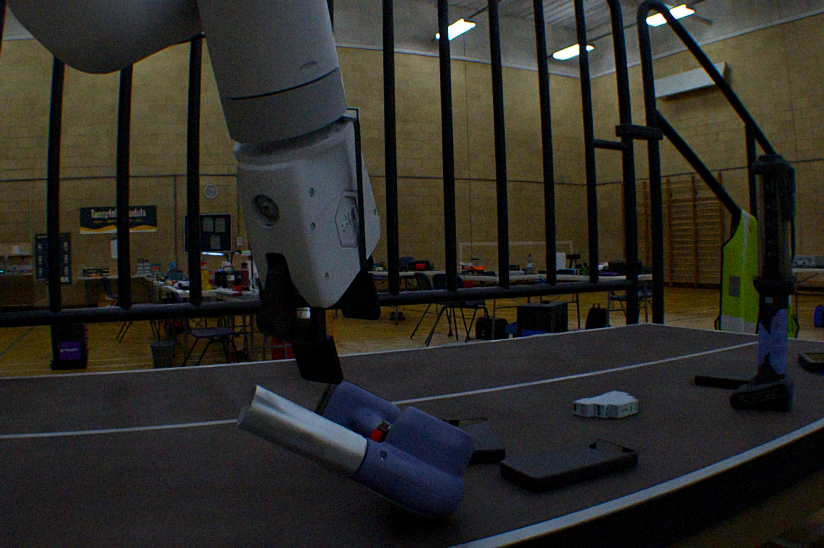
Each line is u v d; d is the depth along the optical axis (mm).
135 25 320
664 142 15696
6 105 11619
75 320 1225
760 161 798
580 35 1776
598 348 1445
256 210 390
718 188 2043
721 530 649
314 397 1035
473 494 594
